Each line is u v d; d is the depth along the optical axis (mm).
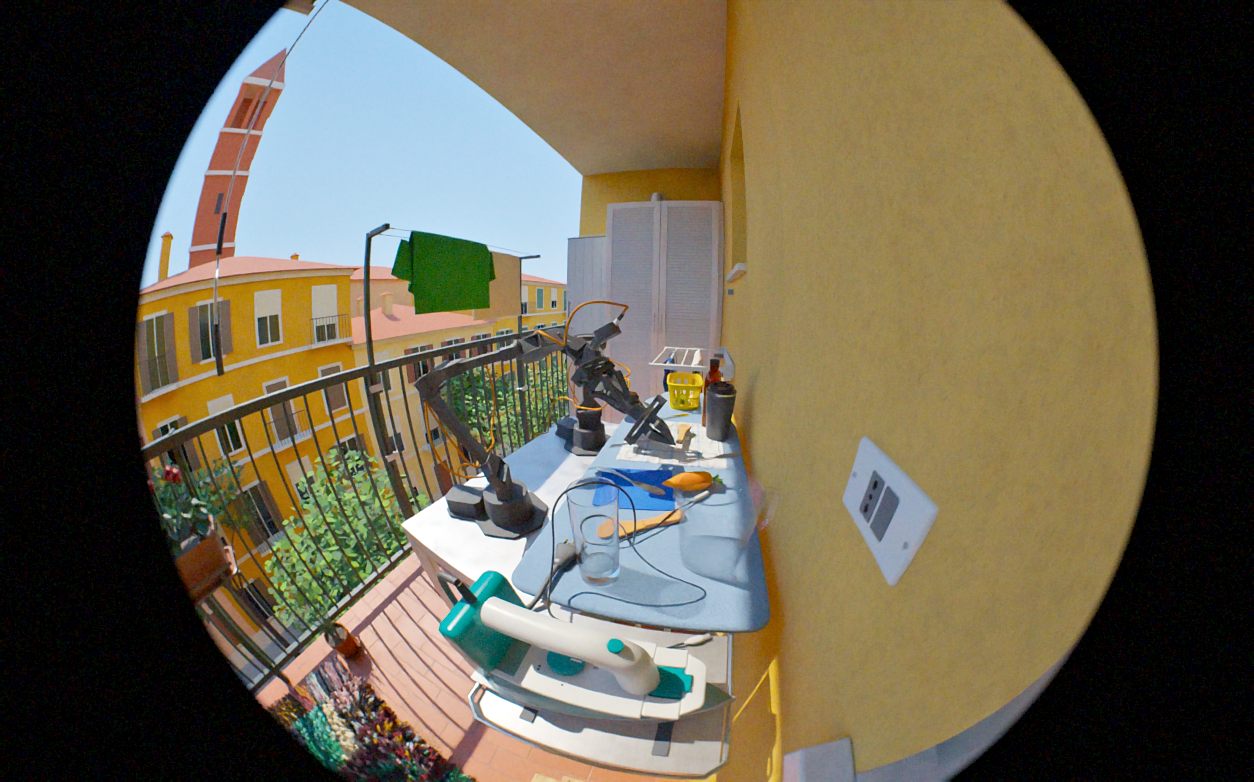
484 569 494
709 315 2327
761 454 634
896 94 101
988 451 75
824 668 144
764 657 289
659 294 2365
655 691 153
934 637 58
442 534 565
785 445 462
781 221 515
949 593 67
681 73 1229
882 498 162
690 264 2282
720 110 1612
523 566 359
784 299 522
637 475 642
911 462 143
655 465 692
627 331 2480
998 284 70
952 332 112
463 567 483
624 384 661
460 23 539
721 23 751
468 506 646
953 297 109
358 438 827
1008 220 52
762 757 116
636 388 2569
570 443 1141
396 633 575
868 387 218
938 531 97
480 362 591
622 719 144
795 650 214
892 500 149
